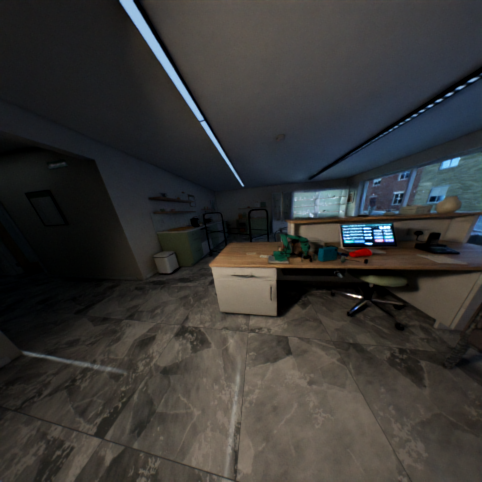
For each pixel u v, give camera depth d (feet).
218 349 3.020
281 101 3.740
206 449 1.748
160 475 1.592
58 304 5.109
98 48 2.328
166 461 1.681
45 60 2.448
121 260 6.455
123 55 2.451
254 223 16.811
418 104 4.216
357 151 7.351
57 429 2.002
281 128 4.993
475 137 6.228
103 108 3.577
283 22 2.158
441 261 2.582
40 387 2.534
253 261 3.276
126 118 3.986
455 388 2.153
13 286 6.912
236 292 3.517
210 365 2.712
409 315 3.578
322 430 1.835
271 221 18.248
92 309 4.686
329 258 2.971
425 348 2.760
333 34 2.351
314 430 1.840
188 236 7.411
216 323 3.737
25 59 2.414
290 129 5.095
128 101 3.416
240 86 3.211
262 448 1.727
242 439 1.806
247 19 2.097
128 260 6.378
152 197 7.132
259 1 1.925
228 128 4.783
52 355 3.137
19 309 4.962
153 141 5.285
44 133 3.747
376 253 3.212
